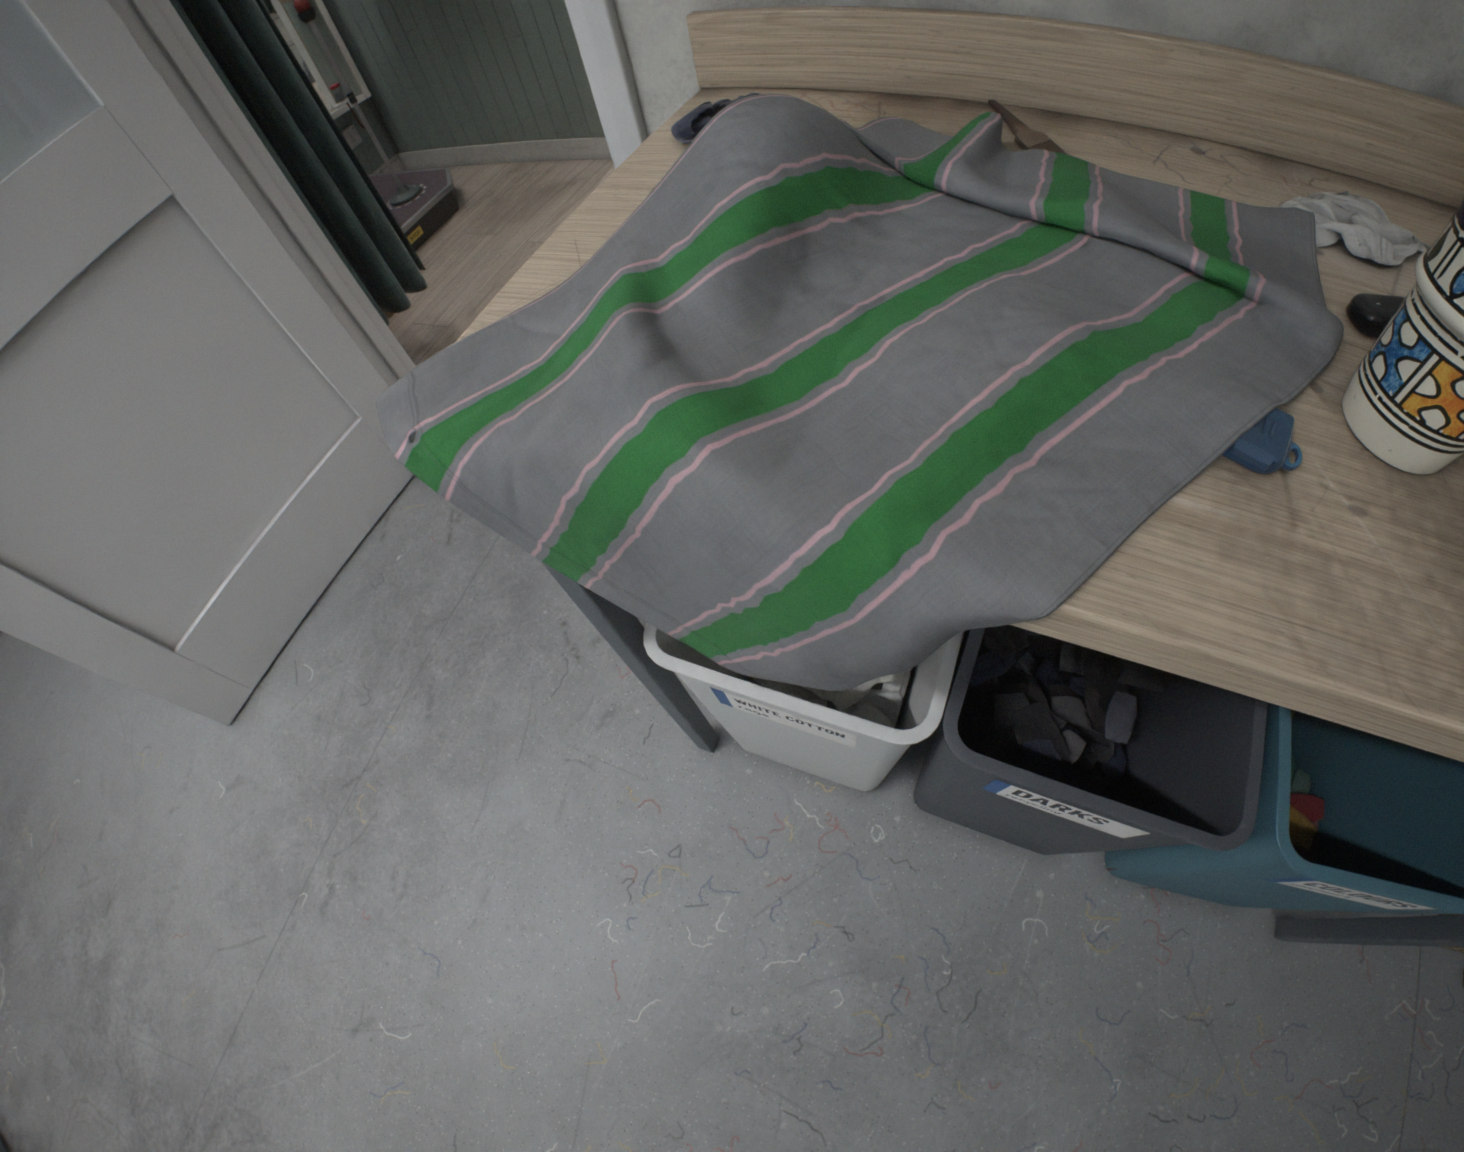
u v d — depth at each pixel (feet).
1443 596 0.646
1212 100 1.169
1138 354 0.873
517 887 3.305
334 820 3.638
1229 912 2.648
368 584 4.541
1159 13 1.102
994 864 3.011
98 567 2.961
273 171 3.146
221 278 3.062
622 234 1.169
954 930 2.887
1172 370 0.845
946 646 1.955
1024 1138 2.344
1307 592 0.690
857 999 2.799
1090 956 2.700
